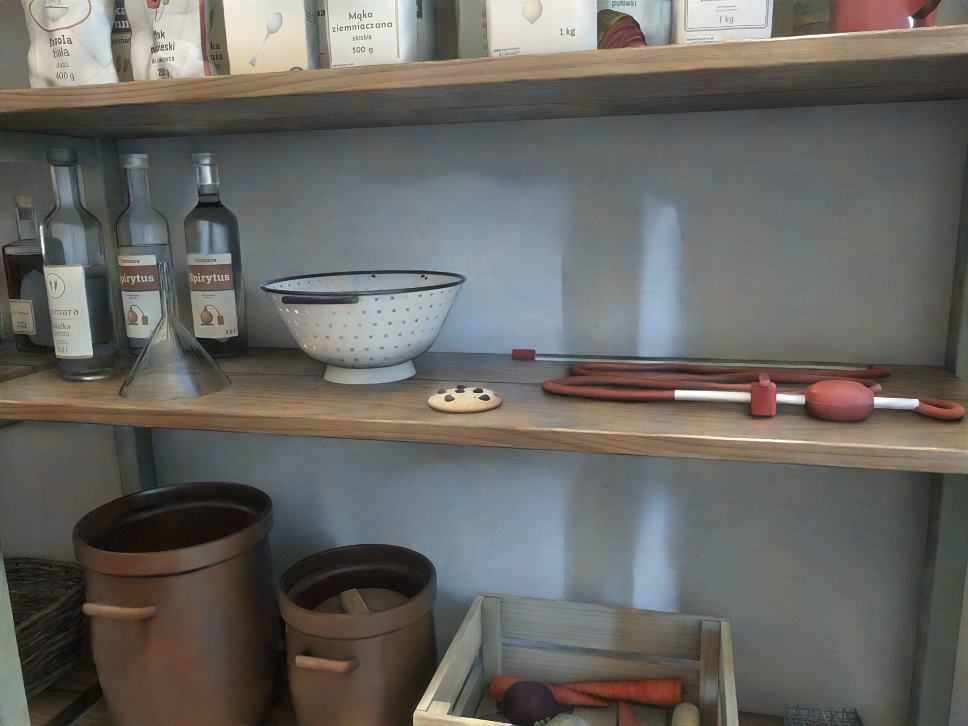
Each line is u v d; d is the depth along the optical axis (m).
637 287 1.026
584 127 1.000
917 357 0.960
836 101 0.859
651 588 1.109
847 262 0.957
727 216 0.980
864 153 0.928
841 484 1.014
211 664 0.990
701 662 1.028
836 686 1.072
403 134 1.061
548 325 1.066
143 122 0.913
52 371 1.015
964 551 0.932
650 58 0.631
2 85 1.200
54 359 1.096
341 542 1.220
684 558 1.087
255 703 1.057
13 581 1.319
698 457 0.689
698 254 0.998
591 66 0.643
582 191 1.018
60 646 1.185
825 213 0.952
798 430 0.694
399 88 0.687
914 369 0.915
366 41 0.768
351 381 0.908
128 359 1.083
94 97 0.762
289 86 0.711
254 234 1.147
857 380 0.831
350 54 0.776
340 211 1.106
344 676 0.932
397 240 1.094
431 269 1.091
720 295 1.002
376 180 1.083
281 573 1.260
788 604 1.064
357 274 1.048
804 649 1.072
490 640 1.099
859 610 1.042
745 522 1.055
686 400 0.802
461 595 1.187
